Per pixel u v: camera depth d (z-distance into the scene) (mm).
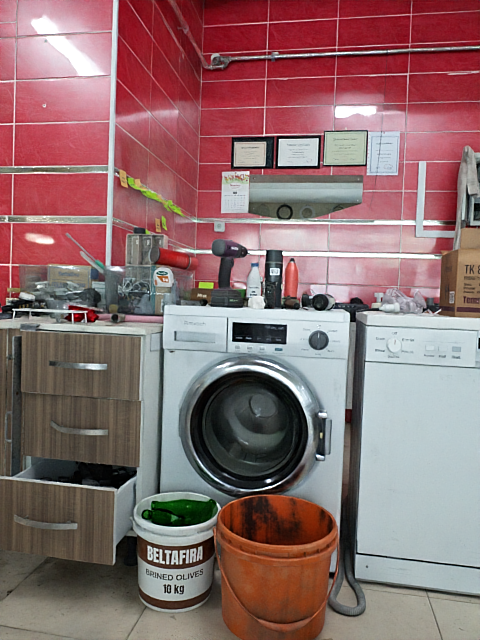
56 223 2356
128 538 1617
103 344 1521
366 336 1529
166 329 1639
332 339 1546
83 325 1562
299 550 1223
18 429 1584
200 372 1642
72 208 2340
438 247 3477
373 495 1542
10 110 2381
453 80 3428
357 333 1964
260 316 1586
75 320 1703
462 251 1531
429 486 1512
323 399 1568
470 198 3322
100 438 1551
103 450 1551
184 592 1378
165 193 3053
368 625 1358
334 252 3603
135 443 1532
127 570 1585
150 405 1603
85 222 2330
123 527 1502
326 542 1267
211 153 3741
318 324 1554
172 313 1637
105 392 1525
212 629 1318
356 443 1745
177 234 3327
